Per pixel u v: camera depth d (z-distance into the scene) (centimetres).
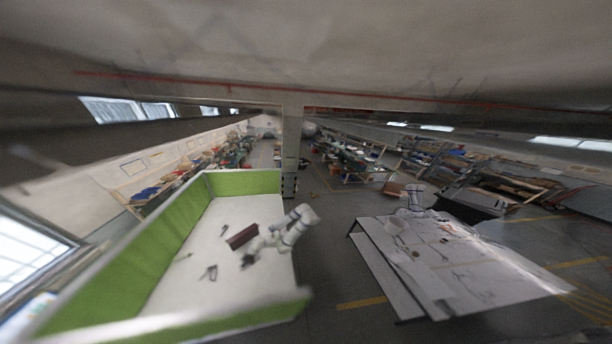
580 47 73.6
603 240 288.7
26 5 62.9
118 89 172.7
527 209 380.8
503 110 292.6
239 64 129.6
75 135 70.2
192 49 101.4
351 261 221.6
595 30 60.2
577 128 276.0
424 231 207.7
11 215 105.8
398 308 156.2
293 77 167.5
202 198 215.8
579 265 233.9
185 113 302.4
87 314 79.5
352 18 60.4
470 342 146.5
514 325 160.4
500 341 142.7
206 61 126.0
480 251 180.2
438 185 463.6
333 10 56.4
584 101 225.9
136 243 109.3
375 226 212.4
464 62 99.8
